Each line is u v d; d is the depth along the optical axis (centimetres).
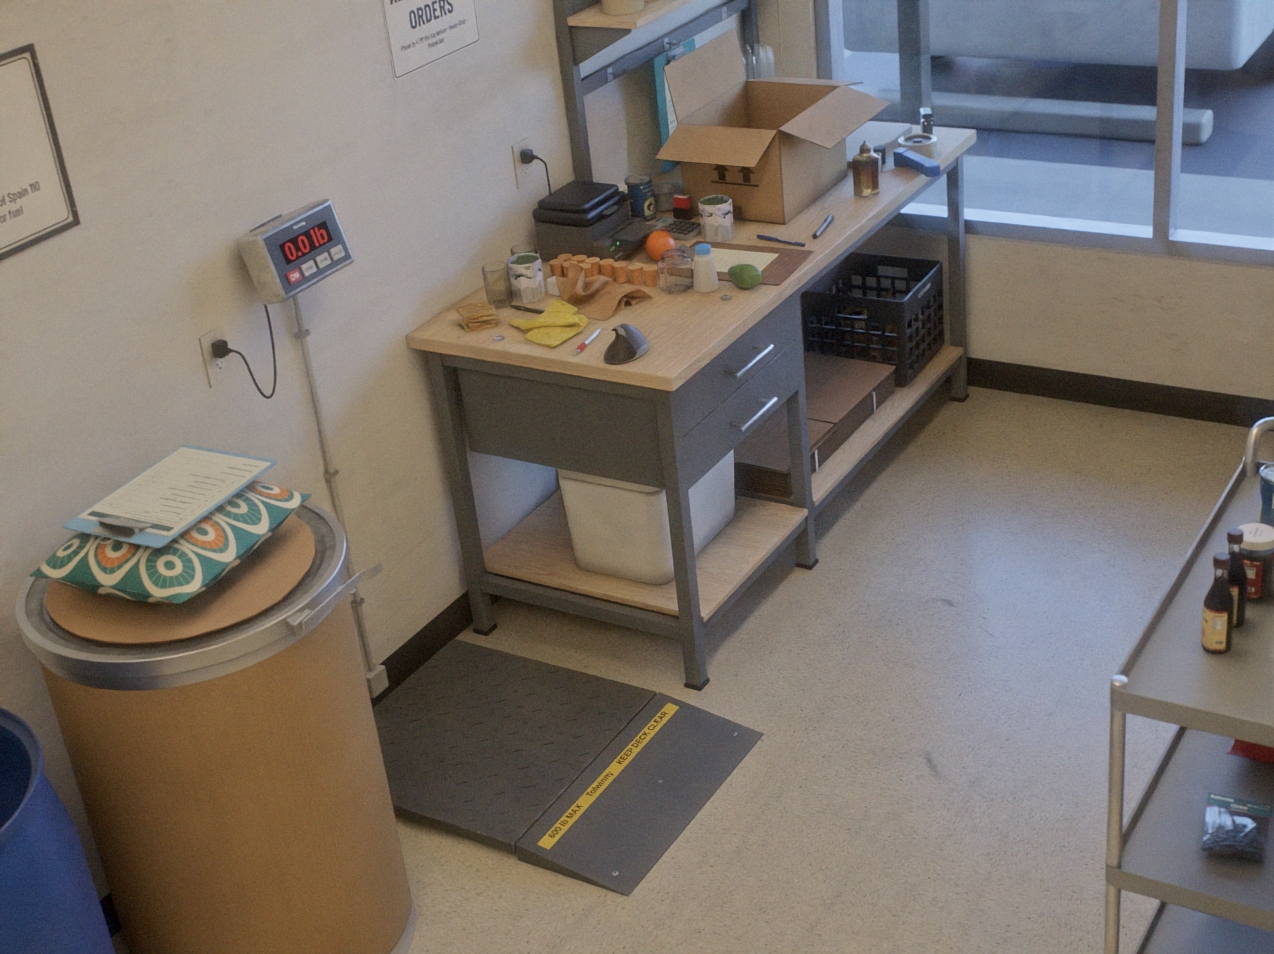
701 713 422.2
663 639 456.6
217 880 326.7
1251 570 291.3
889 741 410.1
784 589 472.3
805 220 469.9
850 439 503.1
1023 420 544.6
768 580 477.0
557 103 467.4
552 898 373.8
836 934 356.3
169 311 361.5
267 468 328.3
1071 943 347.9
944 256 553.2
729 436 426.3
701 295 431.3
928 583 468.1
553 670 440.9
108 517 316.8
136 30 342.3
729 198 461.2
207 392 374.5
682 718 420.4
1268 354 513.6
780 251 451.0
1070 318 540.7
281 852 328.1
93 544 314.2
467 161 438.3
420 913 373.6
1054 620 447.2
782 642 450.2
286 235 373.2
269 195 380.8
